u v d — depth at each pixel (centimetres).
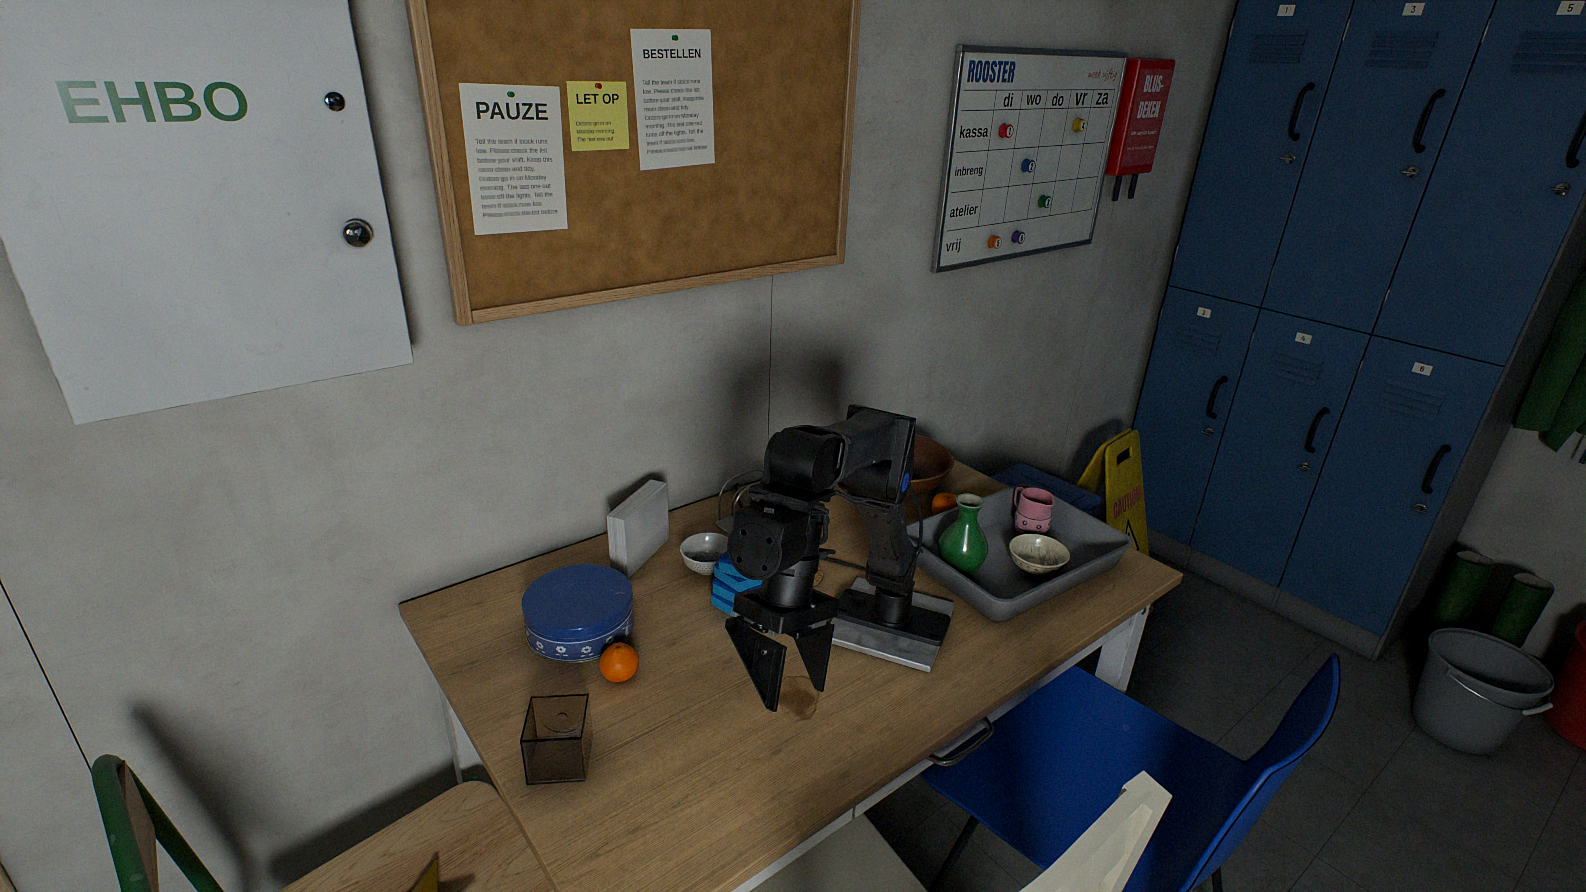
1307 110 221.5
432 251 120.7
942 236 187.7
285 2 87.8
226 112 88.1
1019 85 185.8
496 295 127.6
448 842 128.5
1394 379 221.2
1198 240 252.6
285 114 91.4
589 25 121.5
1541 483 238.0
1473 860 184.9
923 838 184.3
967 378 217.3
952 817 189.6
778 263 159.9
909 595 131.1
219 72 86.6
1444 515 225.0
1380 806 197.3
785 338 171.1
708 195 145.0
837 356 183.0
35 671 109.0
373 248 101.9
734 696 120.0
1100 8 195.7
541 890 121.9
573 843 97.3
